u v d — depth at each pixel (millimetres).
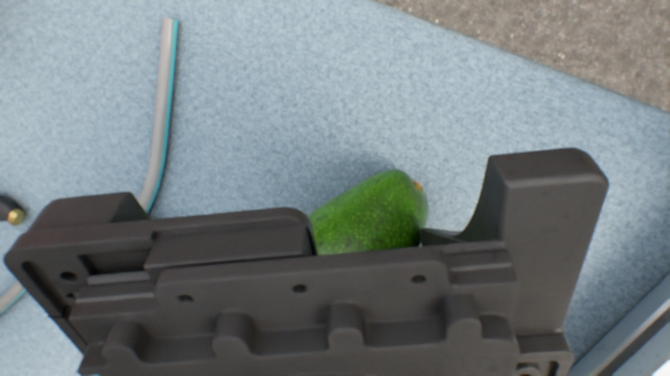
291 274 76
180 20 239
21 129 273
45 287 97
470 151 223
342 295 79
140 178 263
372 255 77
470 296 79
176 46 242
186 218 89
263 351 82
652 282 218
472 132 221
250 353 81
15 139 275
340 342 79
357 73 226
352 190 208
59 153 271
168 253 84
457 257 83
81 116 263
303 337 84
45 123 269
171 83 242
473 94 217
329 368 84
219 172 252
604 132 209
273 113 239
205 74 242
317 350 81
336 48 226
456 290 79
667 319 204
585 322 228
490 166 95
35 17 256
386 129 229
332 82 230
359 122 231
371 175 235
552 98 210
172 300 80
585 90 209
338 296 79
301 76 232
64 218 95
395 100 225
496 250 84
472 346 80
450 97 220
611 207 215
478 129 220
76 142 267
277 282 77
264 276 76
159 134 247
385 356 82
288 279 76
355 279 77
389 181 204
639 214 213
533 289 107
